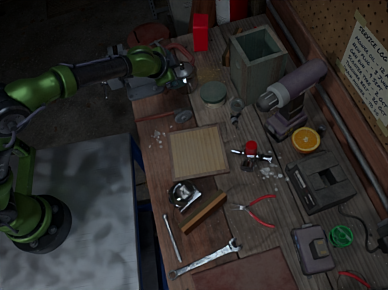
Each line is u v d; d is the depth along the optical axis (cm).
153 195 87.2
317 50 86.3
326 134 90.1
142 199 182.8
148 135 96.7
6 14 286.7
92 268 80.9
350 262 73.3
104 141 99.3
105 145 98.5
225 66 106.4
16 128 49.2
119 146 97.8
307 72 71.3
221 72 105.5
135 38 195.1
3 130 48.8
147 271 139.2
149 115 100.3
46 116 220.8
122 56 63.6
